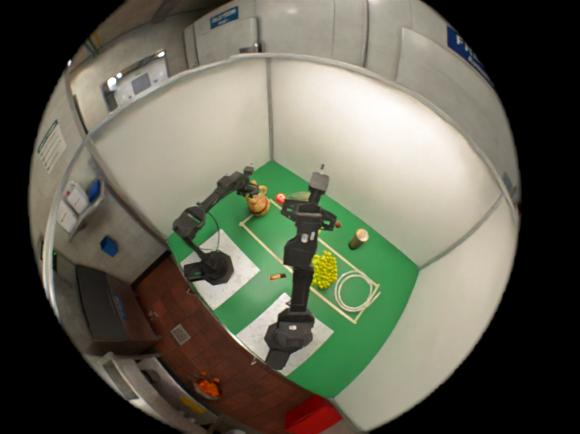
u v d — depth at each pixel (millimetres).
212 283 798
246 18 683
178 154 754
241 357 1053
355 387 328
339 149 864
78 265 533
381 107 533
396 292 711
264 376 913
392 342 466
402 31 245
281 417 479
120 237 1020
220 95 727
